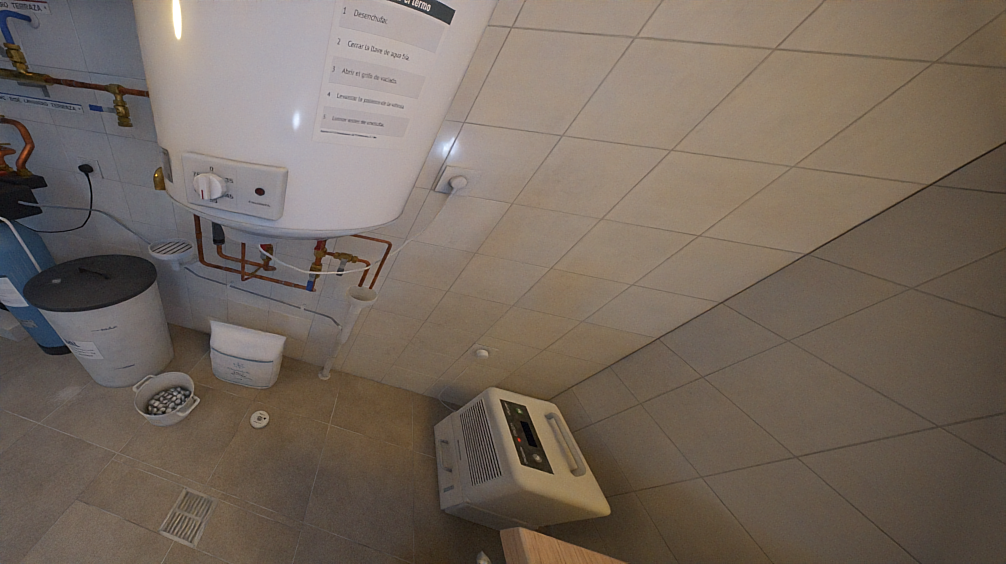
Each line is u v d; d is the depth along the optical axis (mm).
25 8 704
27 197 872
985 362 403
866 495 449
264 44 247
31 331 1130
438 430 1107
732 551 553
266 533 814
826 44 433
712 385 669
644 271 710
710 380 675
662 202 612
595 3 467
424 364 1165
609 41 489
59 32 721
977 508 376
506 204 697
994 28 390
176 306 1387
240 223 376
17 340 1276
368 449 1056
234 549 776
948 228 465
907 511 417
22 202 852
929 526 399
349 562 782
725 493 589
